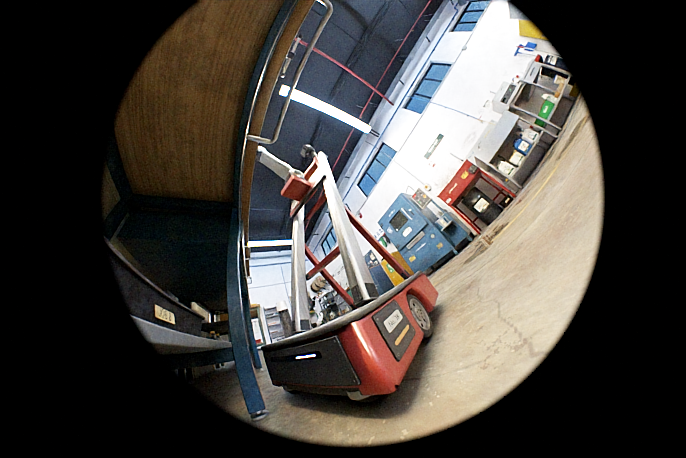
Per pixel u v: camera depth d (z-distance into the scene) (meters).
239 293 0.346
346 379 0.142
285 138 3.652
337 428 0.082
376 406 0.117
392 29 2.584
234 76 0.312
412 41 2.988
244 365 0.197
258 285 5.152
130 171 0.237
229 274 0.371
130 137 0.192
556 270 0.117
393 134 3.893
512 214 0.826
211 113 0.344
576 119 0.404
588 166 0.150
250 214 4.719
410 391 0.125
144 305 0.051
